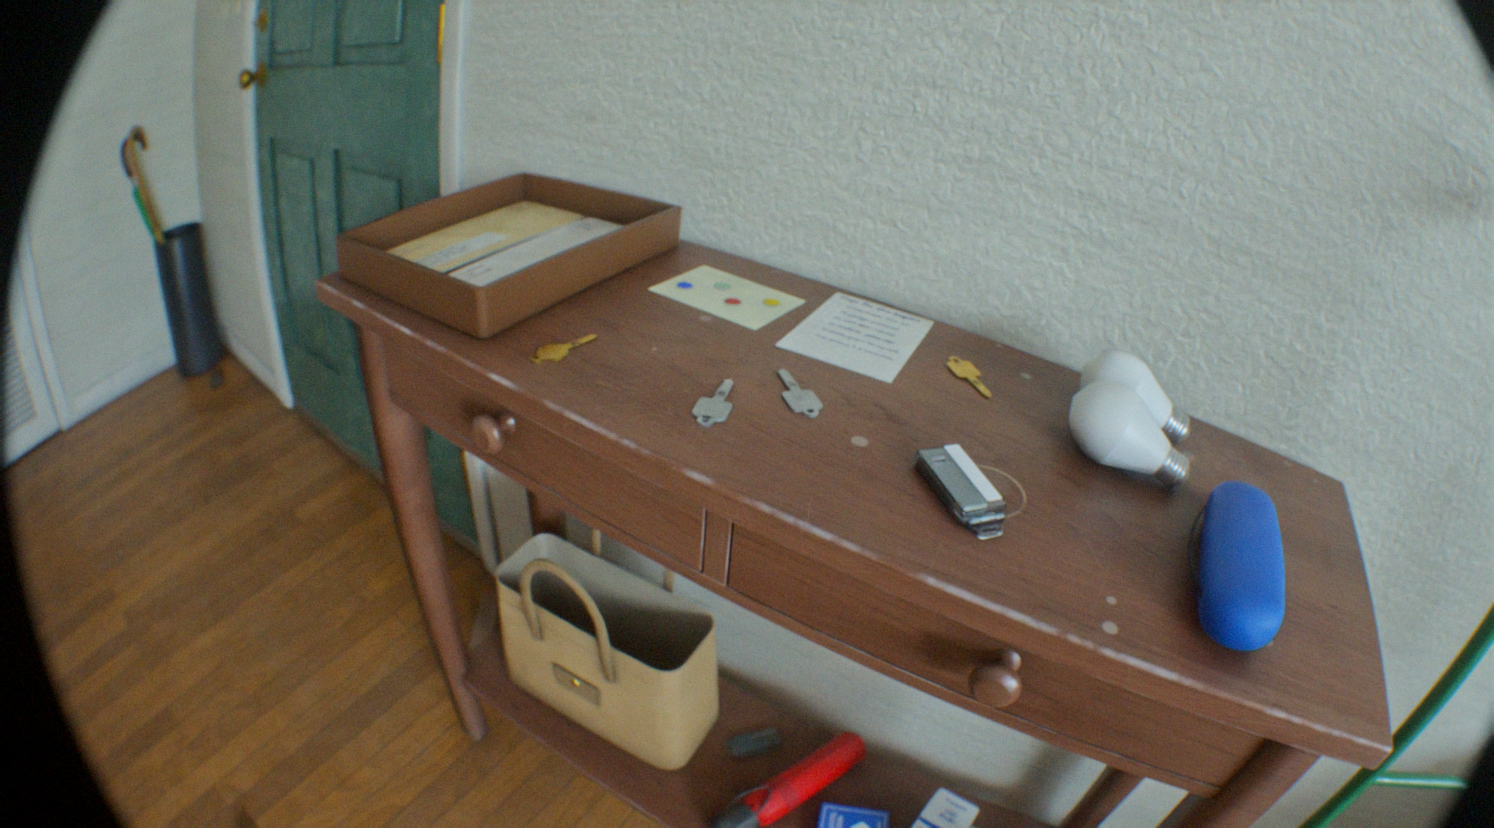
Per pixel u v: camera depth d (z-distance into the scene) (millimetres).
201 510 1315
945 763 971
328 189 1197
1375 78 387
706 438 478
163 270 1566
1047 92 562
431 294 561
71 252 1272
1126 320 611
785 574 494
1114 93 532
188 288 1652
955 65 592
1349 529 460
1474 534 455
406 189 1054
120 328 1559
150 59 1305
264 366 1747
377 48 983
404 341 564
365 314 586
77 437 1375
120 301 1532
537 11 783
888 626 467
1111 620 369
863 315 673
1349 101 413
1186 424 527
